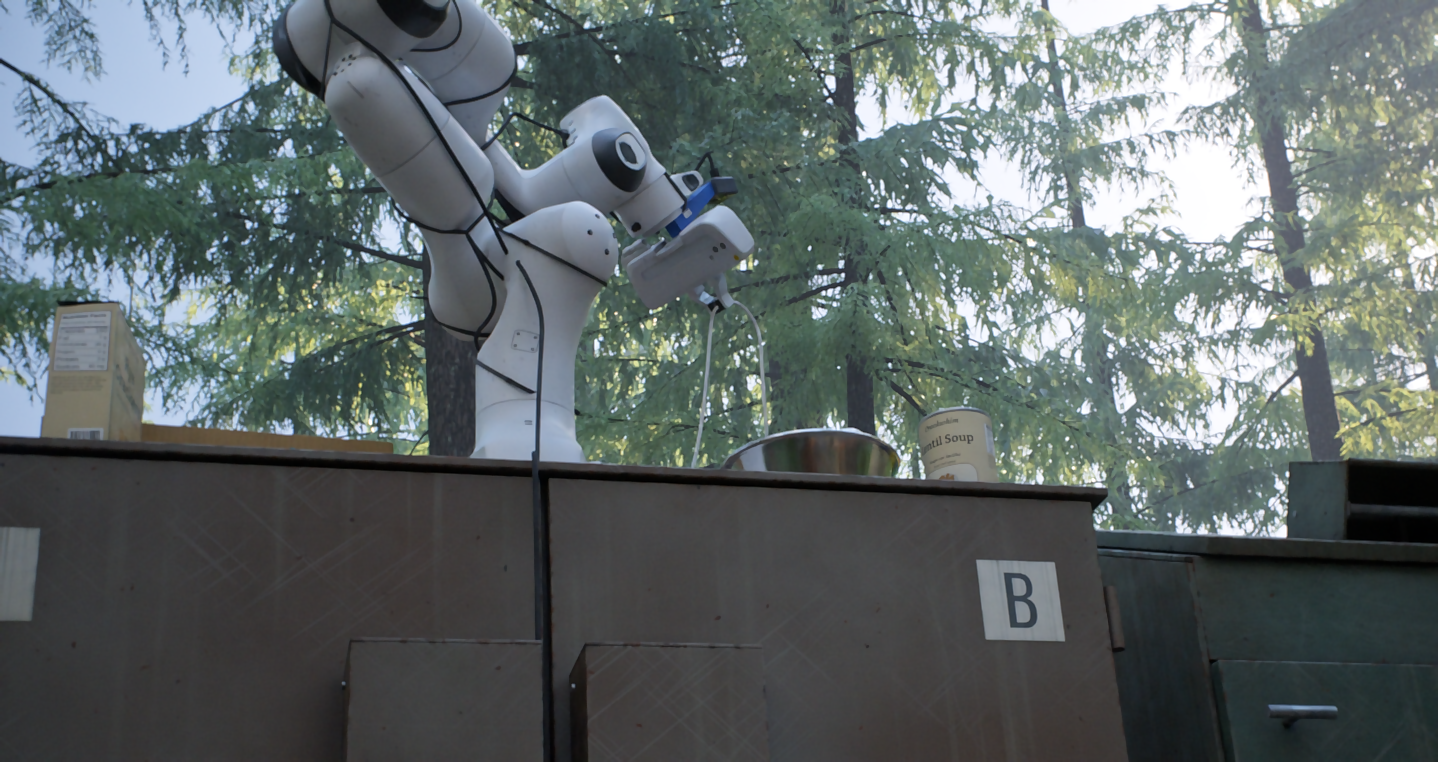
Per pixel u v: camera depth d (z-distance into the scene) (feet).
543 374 7.021
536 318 7.071
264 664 5.853
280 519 6.050
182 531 5.951
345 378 48.481
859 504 6.630
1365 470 7.993
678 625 6.266
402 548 6.118
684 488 6.473
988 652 6.534
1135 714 7.509
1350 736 6.941
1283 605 7.185
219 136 45.413
